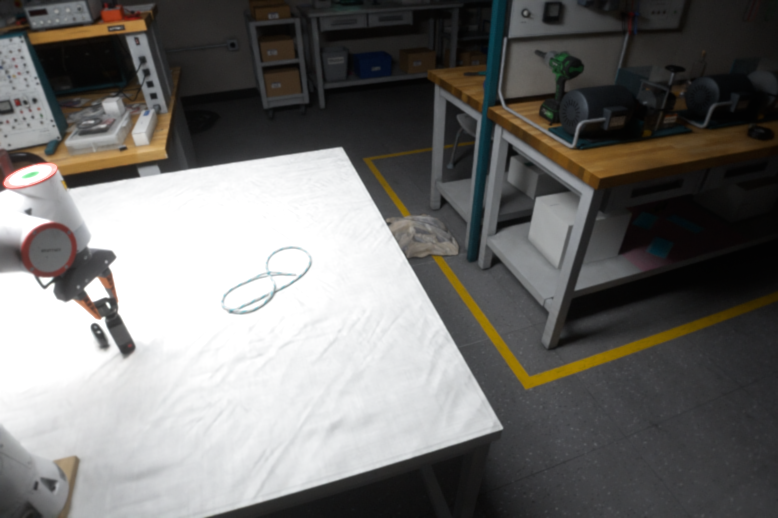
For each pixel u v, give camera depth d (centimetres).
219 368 89.2
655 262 206.4
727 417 164.0
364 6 426.3
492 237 225.4
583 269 203.4
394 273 112.6
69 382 86.5
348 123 419.6
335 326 98.2
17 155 157.2
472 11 517.8
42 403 82.4
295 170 160.8
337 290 107.8
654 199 159.1
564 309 179.8
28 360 91.1
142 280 112.2
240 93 488.0
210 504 67.6
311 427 78.4
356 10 406.3
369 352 92.1
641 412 167.6
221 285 110.1
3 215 60.0
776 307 211.1
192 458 73.8
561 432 162.2
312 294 106.8
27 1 355.7
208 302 105.1
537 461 153.5
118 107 203.0
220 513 66.7
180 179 157.5
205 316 101.3
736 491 141.4
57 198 69.6
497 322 208.3
